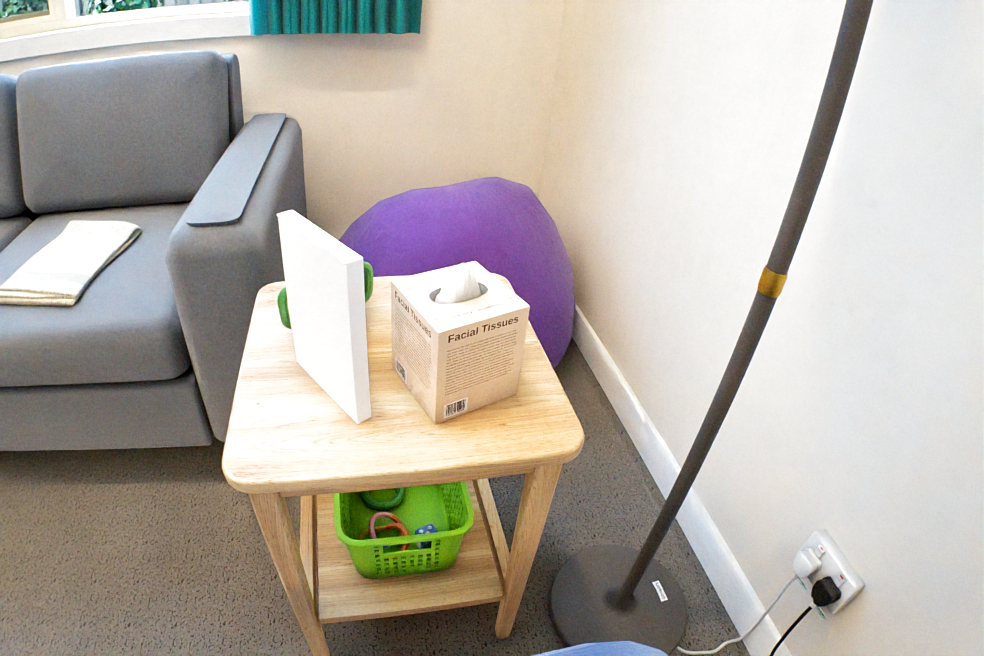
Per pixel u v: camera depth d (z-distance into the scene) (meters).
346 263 0.470
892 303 0.622
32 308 0.864
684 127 1.074
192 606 0.863
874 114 0.618
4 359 0.814
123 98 1.146
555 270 1.411
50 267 0.941
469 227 1.254
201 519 1.027
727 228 0.970
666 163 1.157
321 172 1.770
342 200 1.844
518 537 0.705
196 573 0.922
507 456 0.561
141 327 0.877
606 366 1.488
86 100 1.121
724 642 0.889
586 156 1.571
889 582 0.607
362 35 1.551
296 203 1.366
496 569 0.866
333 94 1.634
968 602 0.481
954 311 0.529
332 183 1.801
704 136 1.011
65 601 0.807
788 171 0.798
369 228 1.336
